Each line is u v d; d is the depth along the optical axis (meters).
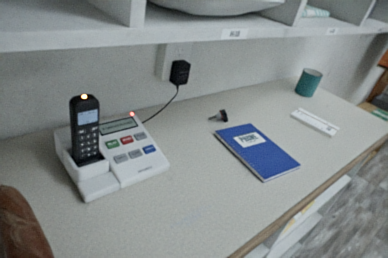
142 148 0.590
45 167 0.543
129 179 0.532
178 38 0.357
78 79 0.623
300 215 0.936
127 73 0.700
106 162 0.522
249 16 0.518
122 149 0.573
